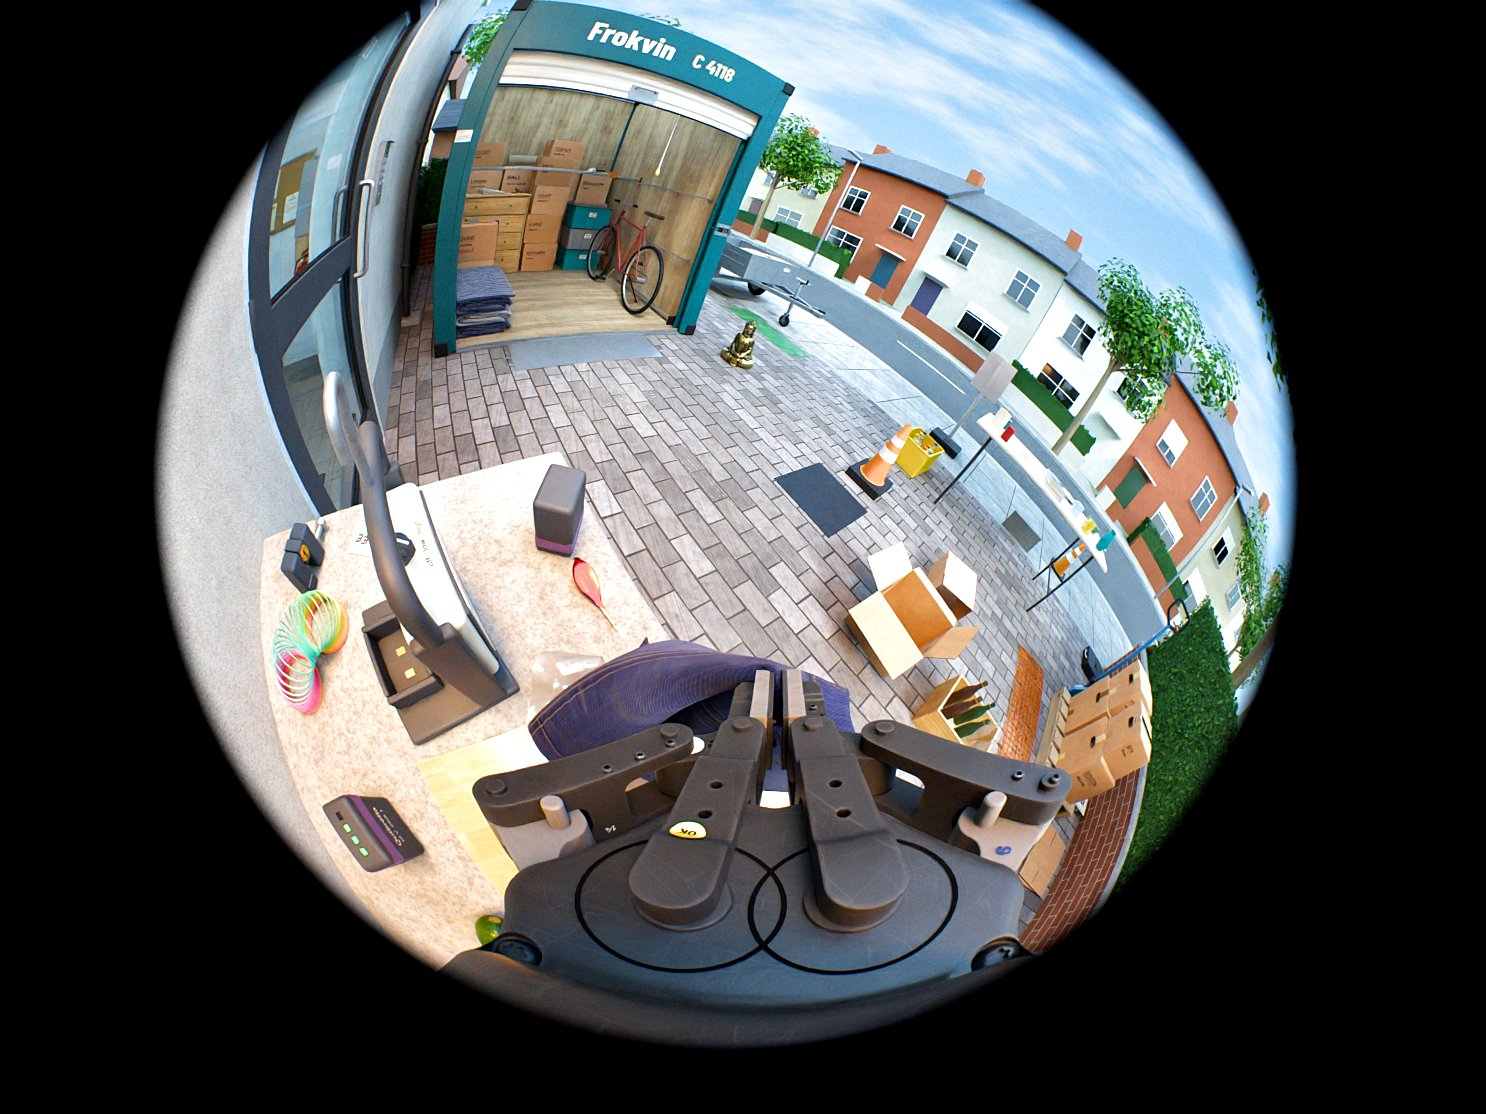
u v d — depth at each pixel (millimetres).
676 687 138
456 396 1616
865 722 1152
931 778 51
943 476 2932
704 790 52
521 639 340
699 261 2643
